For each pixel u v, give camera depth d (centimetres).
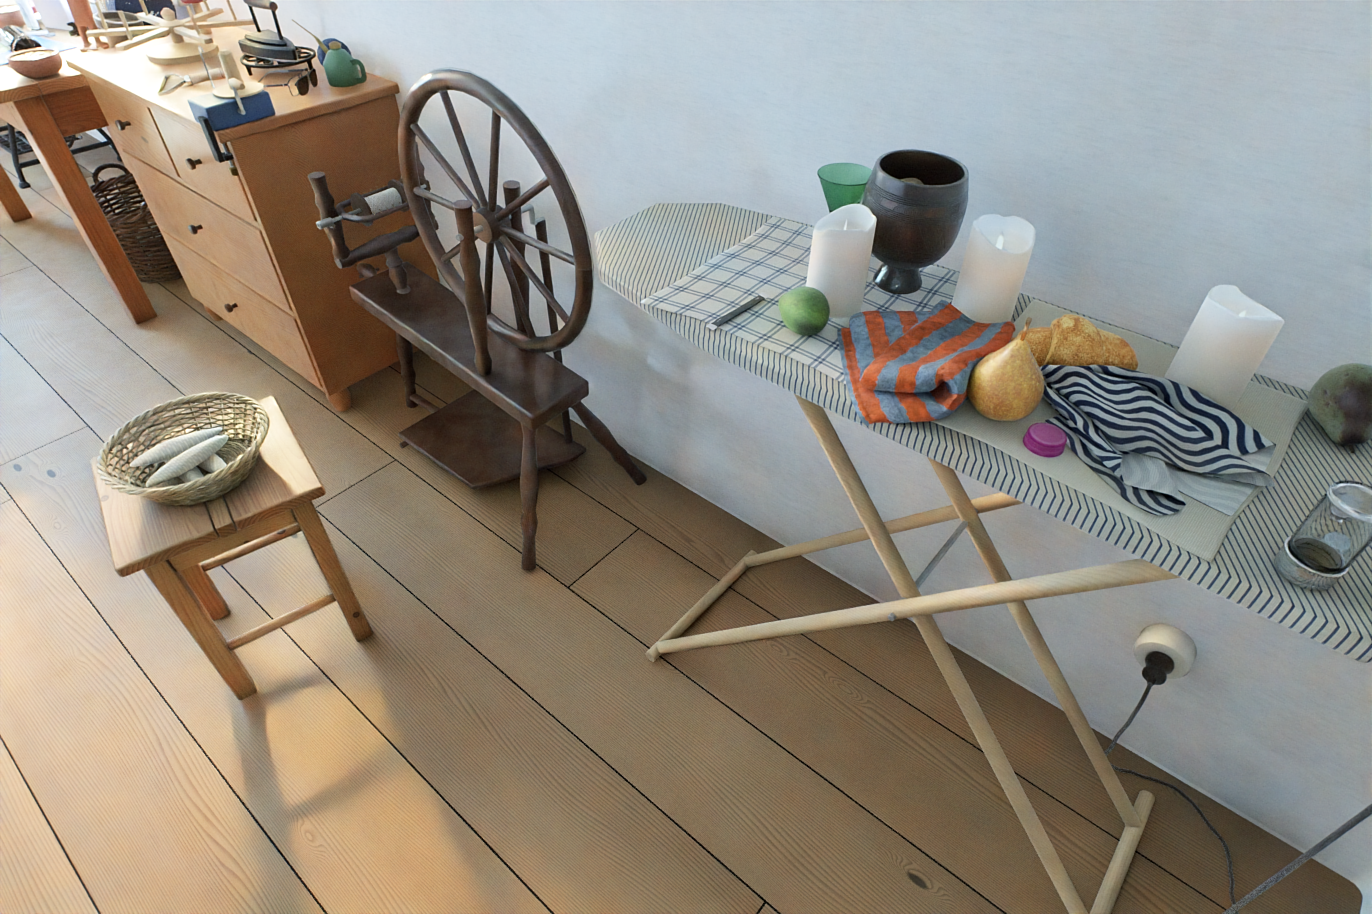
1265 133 85.2
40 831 133.9
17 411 219.8
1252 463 78.4
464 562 178.8
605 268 108.9
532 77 156.2
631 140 147.5
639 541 183.7
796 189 128.9
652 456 200.2
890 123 112.5
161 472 127.6
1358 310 88.0
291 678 156.2
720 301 101.9
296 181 180.0
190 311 259.6
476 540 183.9
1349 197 83.4
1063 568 133.6
